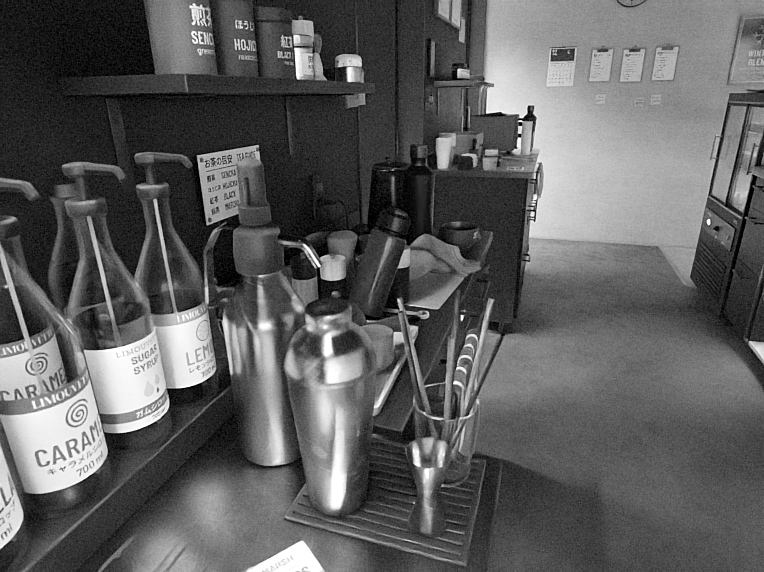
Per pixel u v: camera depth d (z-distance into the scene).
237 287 0.546
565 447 1.899
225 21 0.696
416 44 2.366
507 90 4.306
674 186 4.154
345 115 1.564
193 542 0.495
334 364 0.441
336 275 0.957
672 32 3.810
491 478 0.570
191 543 0.494
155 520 0.521
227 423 0.675
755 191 2.524
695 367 2.433
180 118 0.873
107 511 0.495
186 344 0.602
